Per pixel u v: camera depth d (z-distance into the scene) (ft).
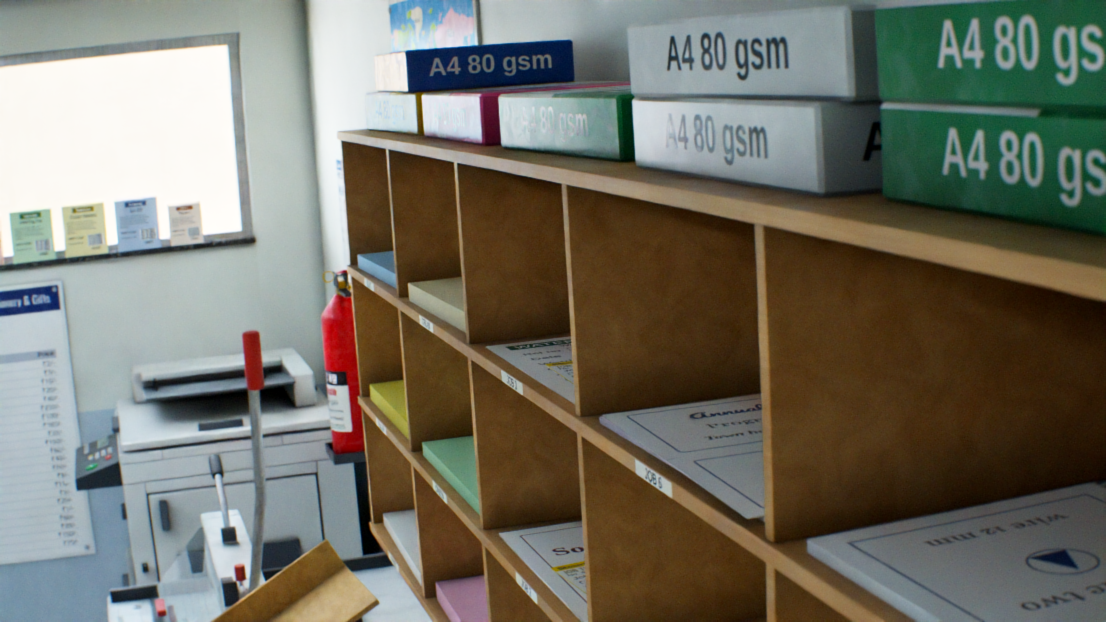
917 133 2.490
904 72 2.505
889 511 2.914
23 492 14.411
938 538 2.713
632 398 3.990
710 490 3.156
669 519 4.073
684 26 3.278
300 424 13.008
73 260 14.230
